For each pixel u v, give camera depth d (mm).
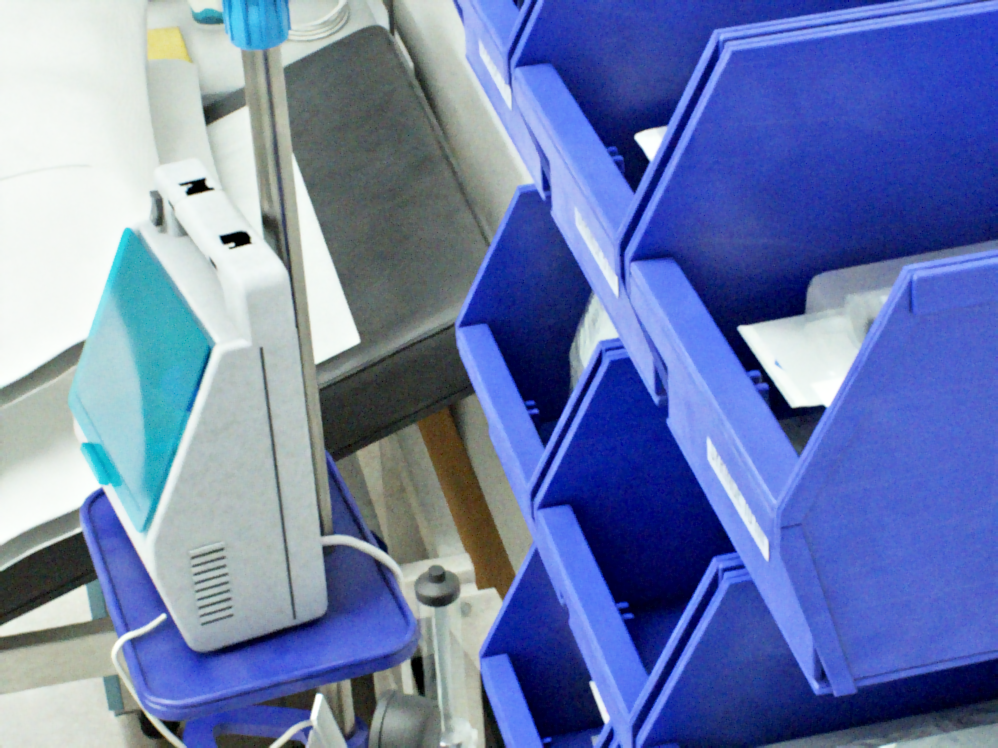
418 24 2457
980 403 558
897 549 576
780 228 678
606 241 697
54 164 1714
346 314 1823
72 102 1764
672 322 640
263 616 1484
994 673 793
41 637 1865
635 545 916
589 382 883
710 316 642
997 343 549
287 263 1450
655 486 903
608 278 752
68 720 2804
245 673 1470
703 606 762
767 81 652
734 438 590
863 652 591
